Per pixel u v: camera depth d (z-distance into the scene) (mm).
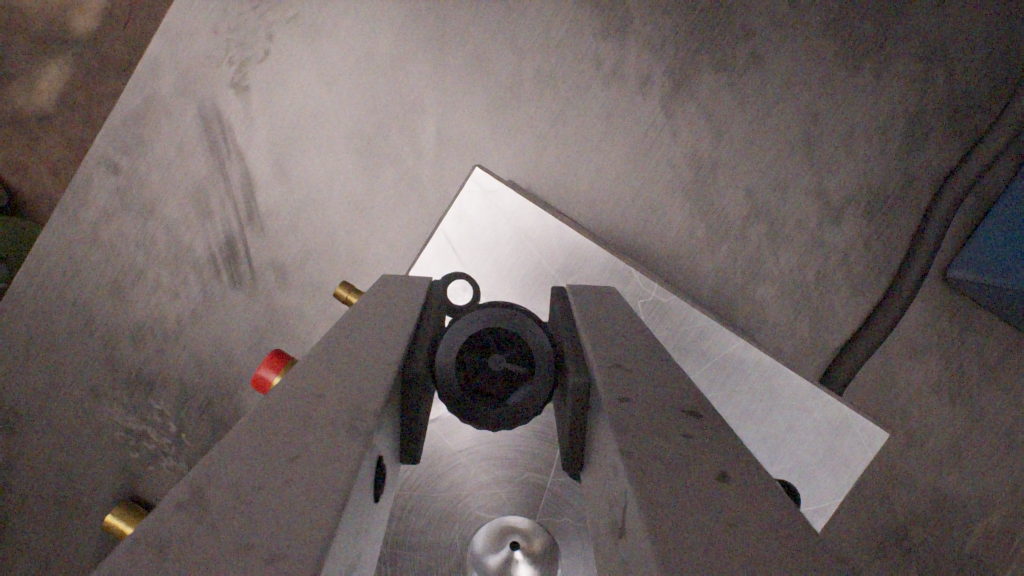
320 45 398
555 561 241
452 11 393
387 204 404
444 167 401
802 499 236
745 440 235
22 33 1261
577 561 233
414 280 100
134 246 413
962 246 391
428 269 235
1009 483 402
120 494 426
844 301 397
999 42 381
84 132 1271
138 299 415
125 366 419
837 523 408
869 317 397
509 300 234
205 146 406
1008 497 402
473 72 395
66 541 430
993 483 402
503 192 231
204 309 414
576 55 392
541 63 393
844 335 399
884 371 399
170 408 420
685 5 387
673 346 233
